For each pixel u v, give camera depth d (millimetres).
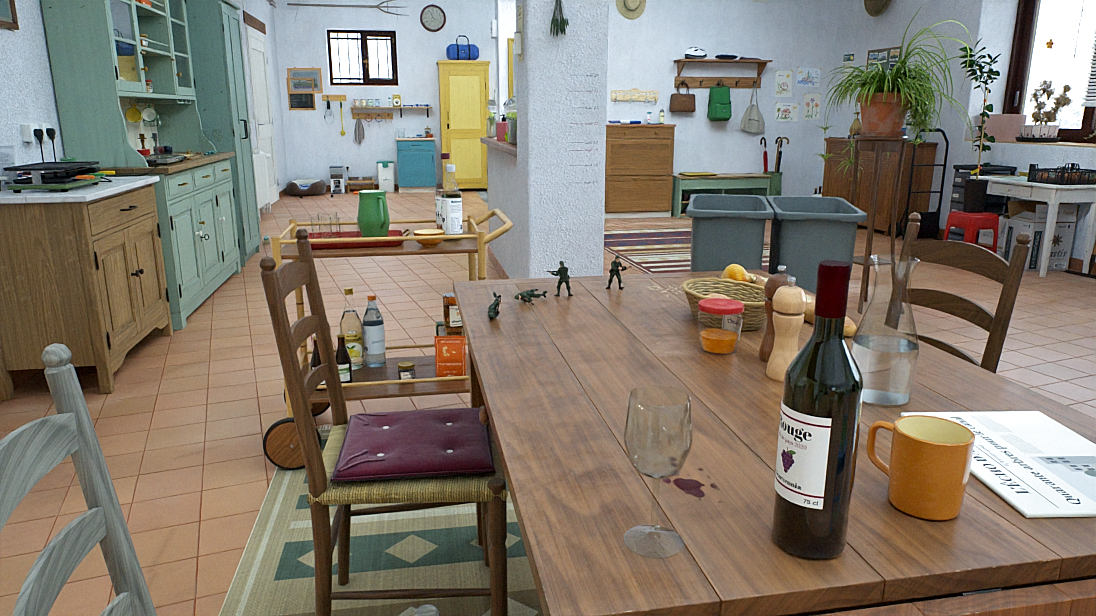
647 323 1604
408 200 10288
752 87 8741
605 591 709
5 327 3110
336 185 11209
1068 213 5656
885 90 3997
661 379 1270
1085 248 5598
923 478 819
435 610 1134
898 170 4366
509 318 1642
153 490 2424
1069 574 770
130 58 4248
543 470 948
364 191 2693
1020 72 6727
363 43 11149
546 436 1047
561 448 1010
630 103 8505
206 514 2280
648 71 8492
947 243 1894
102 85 3849
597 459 978
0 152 3131
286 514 2274
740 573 737
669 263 6022
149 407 3102
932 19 7206
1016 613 732
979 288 5192
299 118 11100
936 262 1930
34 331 3134
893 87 4195
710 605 696
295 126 11117
